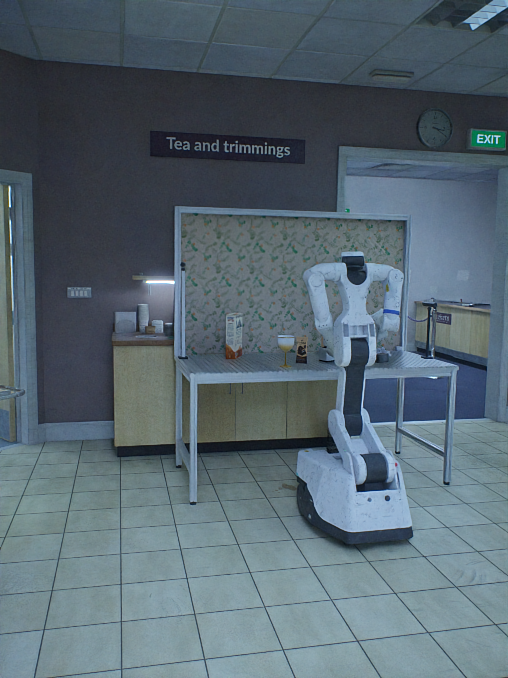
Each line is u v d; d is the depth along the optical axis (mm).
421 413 6146
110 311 4992
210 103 4971
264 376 3717
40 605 2590
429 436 5302
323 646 2337
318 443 4929
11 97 4527
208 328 4362
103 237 4916
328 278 3357
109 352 5028
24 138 4638
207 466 4423
